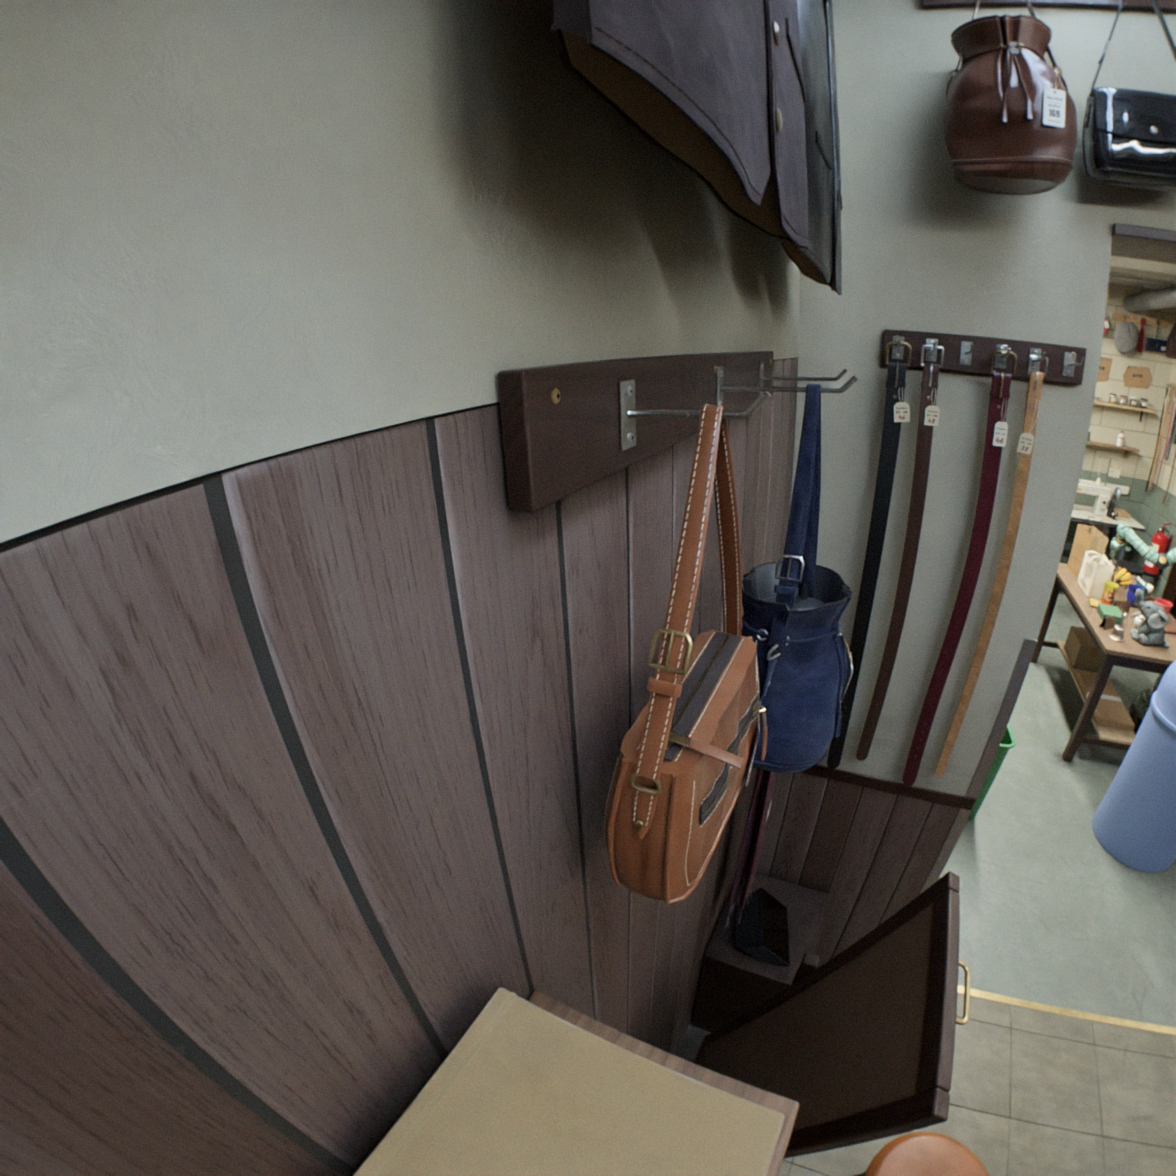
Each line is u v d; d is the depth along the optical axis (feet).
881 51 2.417
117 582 0.418
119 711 0.430
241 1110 0.547
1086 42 1.819
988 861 6.693
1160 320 11.083
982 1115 3.745
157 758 0.467
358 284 0.586
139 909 0.448
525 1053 0.893
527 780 1.141
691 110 0.572
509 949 1.186
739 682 1.342
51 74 0.255
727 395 1.808
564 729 1.256
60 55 0.254
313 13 0.422
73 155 0.295
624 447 1.140
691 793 1.104
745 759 1.489
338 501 0.628
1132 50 1.704
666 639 1.069
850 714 4.146
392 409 0.675
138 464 0.416
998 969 5.191
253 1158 0.557
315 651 0.631
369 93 0.518
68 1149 0.336
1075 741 7.985
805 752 1.814
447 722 0.876
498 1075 0.851
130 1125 0.405
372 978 0.782
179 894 0.490
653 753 1.077
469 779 0.952
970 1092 3.996
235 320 0.468
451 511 0.813
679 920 3.065
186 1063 0.481
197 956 0.508
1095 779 7.639
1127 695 9.522
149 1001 0.451
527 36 0.716
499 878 1.096
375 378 0.640
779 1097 1.008
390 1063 0.840
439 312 0.710
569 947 1.531
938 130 2.484
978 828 7.280
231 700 0.540
